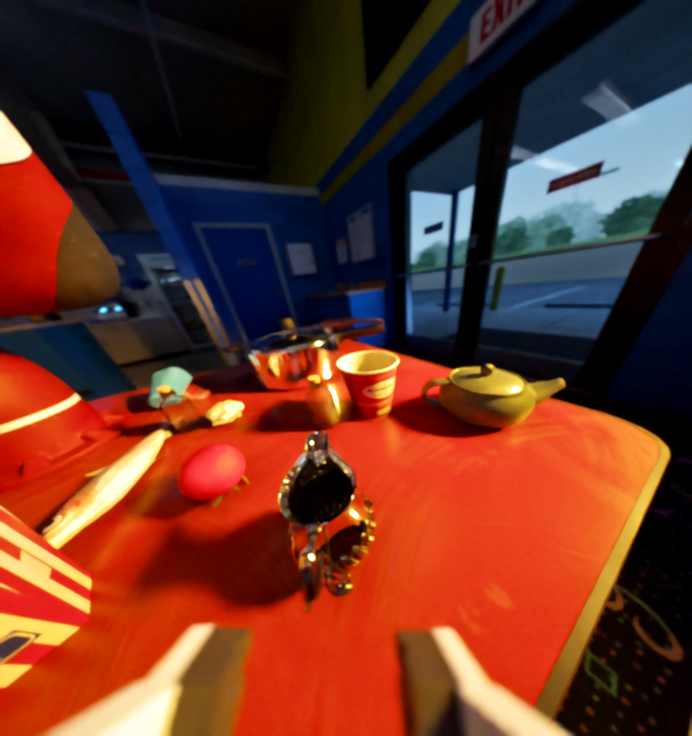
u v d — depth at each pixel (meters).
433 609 0.126
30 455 0.289
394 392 0.378
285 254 2.911
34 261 0.198
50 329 1.524
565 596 0.125
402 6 1.304
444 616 0.123
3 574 0.111
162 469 0.266
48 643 0.128
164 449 0.304
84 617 0.139
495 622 0.119
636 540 0.609
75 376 1.577
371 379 0.260
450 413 0.287
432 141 1.491
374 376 0.257
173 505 0.216
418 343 2.374
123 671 0.119
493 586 0.132
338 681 0.107
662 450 0.206
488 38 1.041
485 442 0.243
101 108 1.204
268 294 3.005
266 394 0.435
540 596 0.126
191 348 3.727
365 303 2.351
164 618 0.137
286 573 0.152
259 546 0.170
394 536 0.165
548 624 0.116
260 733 0.097
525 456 0.219
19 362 0.294
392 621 0.124
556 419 0.264
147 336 3.389
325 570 0.108
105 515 0.214
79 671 0.121
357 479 0.218
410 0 1.261
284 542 0.171
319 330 0.506
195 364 3.071
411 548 0.156
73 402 0.337
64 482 0.266
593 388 1.265
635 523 0.154
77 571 0.156
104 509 0.203
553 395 1.310
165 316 3.378
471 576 0.138
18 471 0.284
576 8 0.846
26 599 0.115
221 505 0.209
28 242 0.188
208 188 2.296
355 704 0.101
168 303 3.348
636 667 0.424
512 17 0.957
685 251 0.846
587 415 0.264
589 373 1.255
